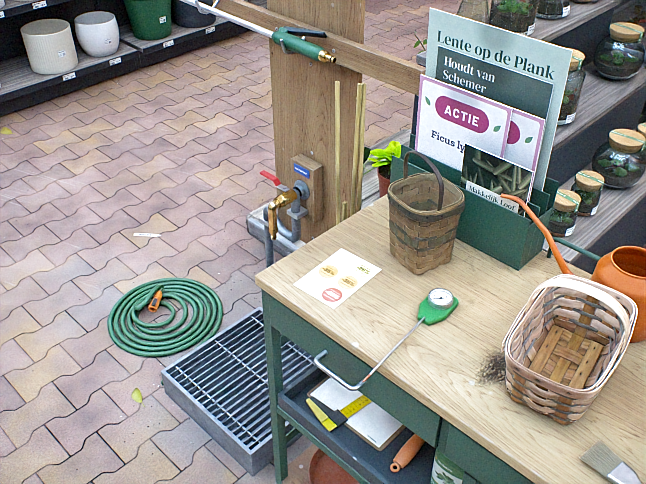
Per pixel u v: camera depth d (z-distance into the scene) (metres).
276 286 1.310
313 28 1.626
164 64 4.280
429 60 1.348
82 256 2.765
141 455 2.024
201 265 2.722
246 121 3.685
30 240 2.848
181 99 3.893
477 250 1.400
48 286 2.620
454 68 1.309
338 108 1.460
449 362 1.158
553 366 1.150
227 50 4.461
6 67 3.873
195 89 3.997
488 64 1.249
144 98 3.901
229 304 2.542
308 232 2.055
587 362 1.152
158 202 3.072
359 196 1.574
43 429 2.097
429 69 1.360
